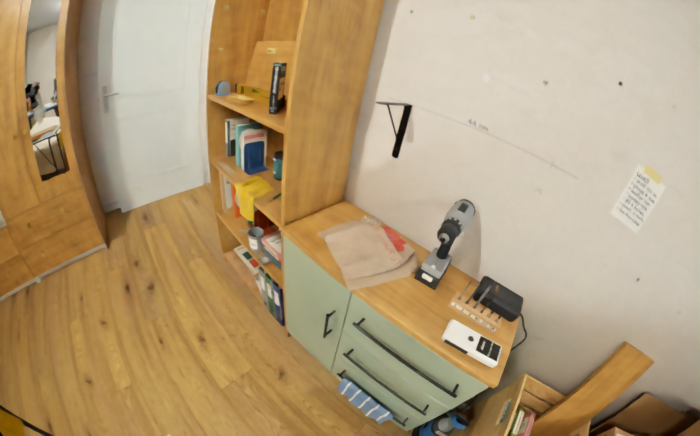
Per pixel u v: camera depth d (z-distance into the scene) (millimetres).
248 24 879
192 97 1668
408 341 574
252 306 1299
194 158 1968
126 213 1557
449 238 519
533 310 656
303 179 764
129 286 1079
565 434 536
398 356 566
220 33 806
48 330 514
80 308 775
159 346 891
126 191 1506
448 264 723
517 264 656
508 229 646
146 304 1045
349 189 978
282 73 709
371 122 813
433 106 667
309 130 682
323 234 778
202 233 1663
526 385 694
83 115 986
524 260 639
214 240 1642
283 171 696
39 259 652
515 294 641
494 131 587
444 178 723
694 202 265
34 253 609
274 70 670
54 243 767
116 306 933
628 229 421
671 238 331
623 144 382
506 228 649
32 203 560
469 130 628
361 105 814
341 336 772
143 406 603
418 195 798
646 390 380
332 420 880
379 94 758
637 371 398
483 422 685
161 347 892
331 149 798
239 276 1447
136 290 1082
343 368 869
